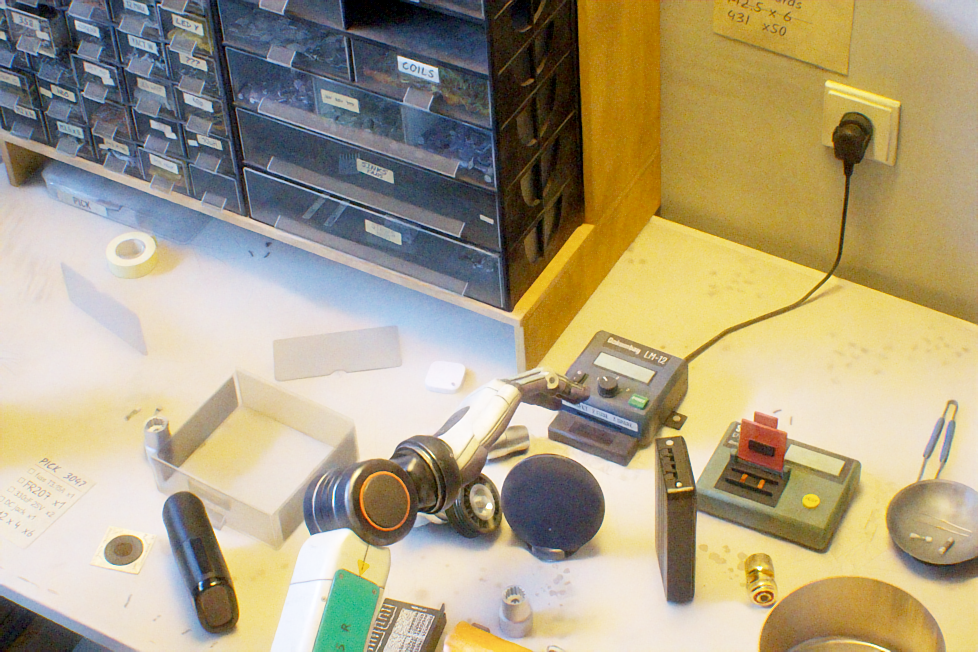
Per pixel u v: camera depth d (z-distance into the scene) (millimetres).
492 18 1881
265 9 2024
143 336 2222
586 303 2264
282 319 2272
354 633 1654
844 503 2021
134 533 2067
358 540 1673
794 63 2139
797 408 2140
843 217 2193
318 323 2265
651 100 2243
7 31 2332
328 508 1689
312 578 1663
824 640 1928
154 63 2177
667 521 1889
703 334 2222
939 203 2159
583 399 1853
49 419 2186
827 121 2150
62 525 2082
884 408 2133
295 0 2025
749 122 2223
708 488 2027
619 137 2197
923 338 2200
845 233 2254
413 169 2153
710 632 1947
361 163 2100
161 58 2182
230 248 2357
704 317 2240
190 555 1950
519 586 1941
